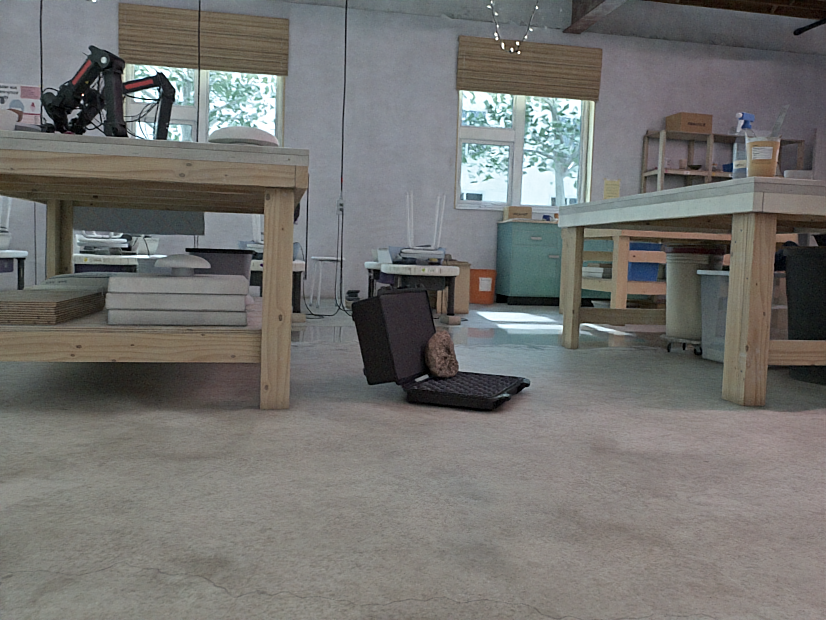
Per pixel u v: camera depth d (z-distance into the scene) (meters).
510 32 8.012
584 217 3.837
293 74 7.598
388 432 2.025
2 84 7.076
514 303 7.780
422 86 7.866
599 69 8.182
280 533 1.275
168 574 1.100
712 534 1.340
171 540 1.228
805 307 3.153
